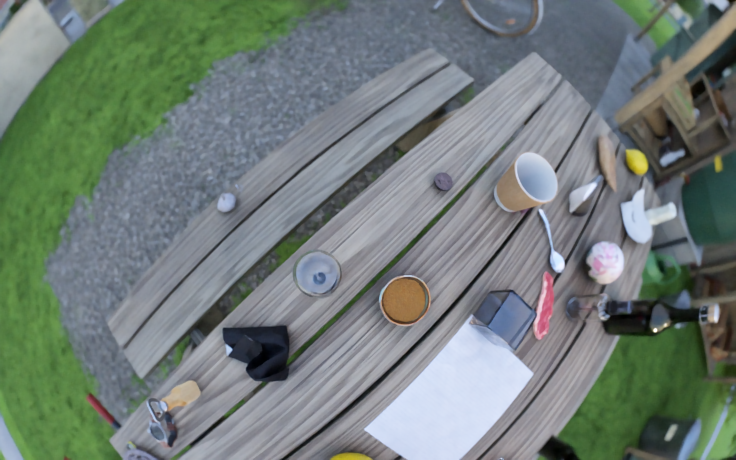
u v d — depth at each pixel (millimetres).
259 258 791
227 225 803
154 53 1491
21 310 970
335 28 1584
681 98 935
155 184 1270
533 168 491
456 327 493
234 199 796
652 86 1039
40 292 1040
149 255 1189
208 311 762
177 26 1567
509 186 475
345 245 512
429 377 469
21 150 1239
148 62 1468
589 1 2389
